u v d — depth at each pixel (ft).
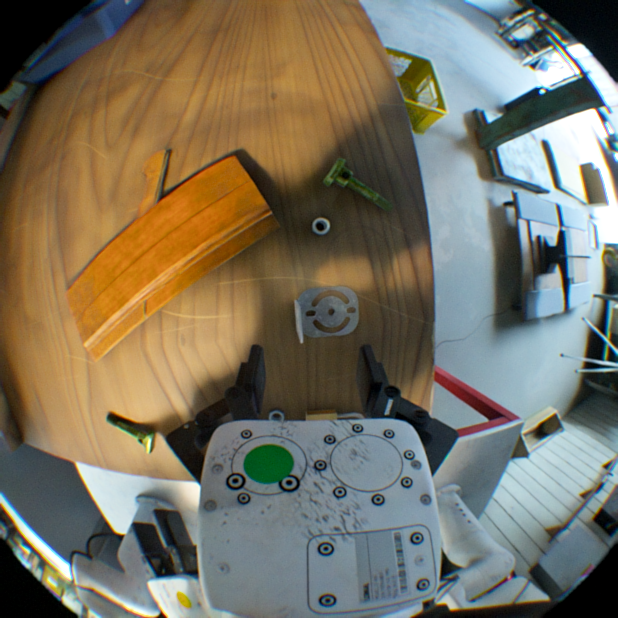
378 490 0.283
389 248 0.857
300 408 0.898
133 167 0.715
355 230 0.837
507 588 0.421
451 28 3.067
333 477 0.303
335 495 0.278
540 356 4.430
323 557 0.202
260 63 0.701
